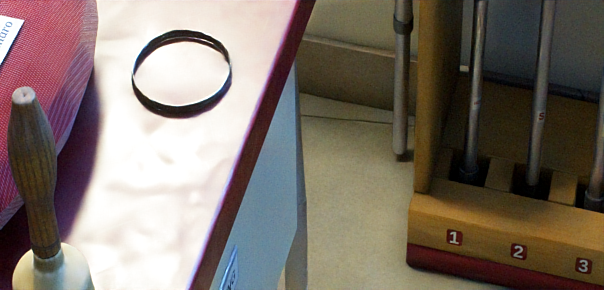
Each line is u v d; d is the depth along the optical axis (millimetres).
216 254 1020
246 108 1076
